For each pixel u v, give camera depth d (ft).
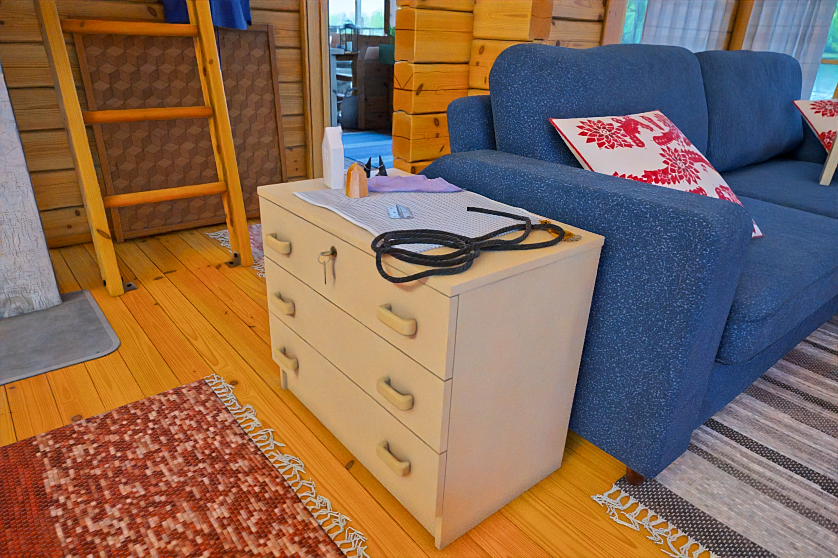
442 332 2.844
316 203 3.852
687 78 5.736
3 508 3.653
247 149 9.018
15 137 5.537
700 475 4.188
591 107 4.771
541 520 3.764
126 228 8.176
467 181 4.403
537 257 3.098
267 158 9.276
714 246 3.044
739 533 3.702
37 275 6.053
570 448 4.445
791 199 6.056
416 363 3.100
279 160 9.419
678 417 3.601
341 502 3.840
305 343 4.230
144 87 7.843
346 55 18.665
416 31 5.834
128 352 5.474
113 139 7.765
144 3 7.608
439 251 3.123
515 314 3.144
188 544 3.456
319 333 3.994
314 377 4.248
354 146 15.598
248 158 9.072
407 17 5.869
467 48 6.350
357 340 3.574
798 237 4.817
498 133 4.841
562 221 3.774
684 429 3.773
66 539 3.454
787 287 3.909
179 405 4.710
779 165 7.695
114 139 7.774
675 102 5.598
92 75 7.414
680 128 5.724
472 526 3.671
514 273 2.993
